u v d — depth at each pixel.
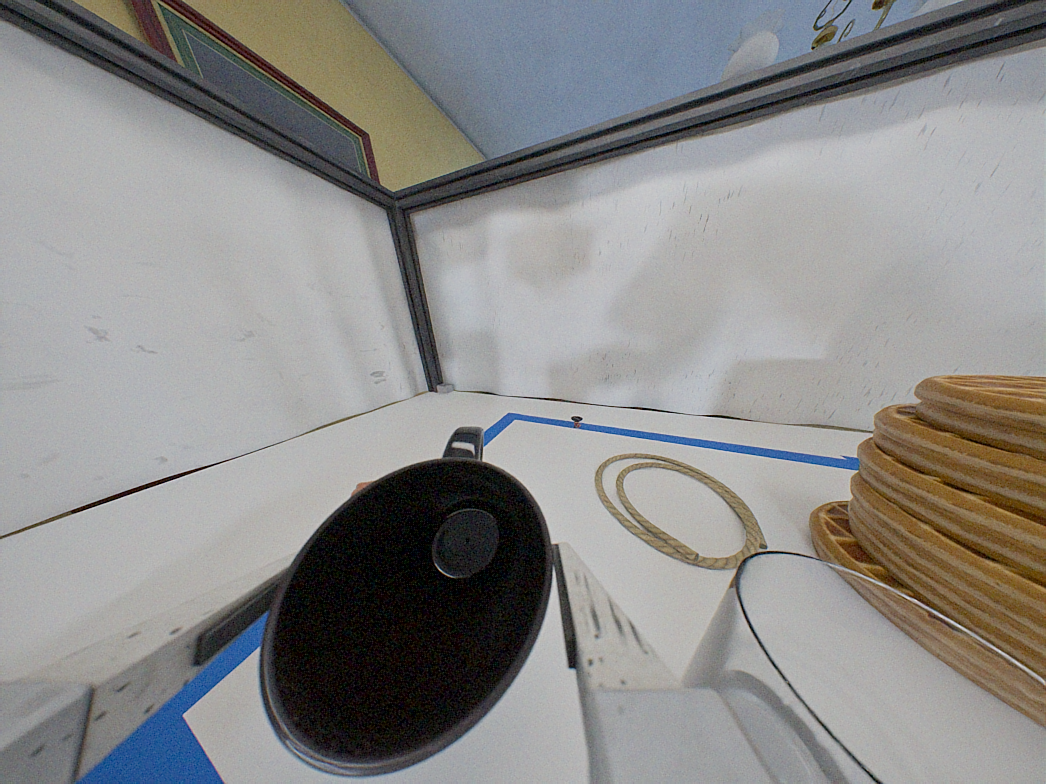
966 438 0.134
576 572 0.065
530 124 1.421
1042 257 0.302
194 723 0.122
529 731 0.118
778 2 0.903
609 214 0.451
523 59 1.077
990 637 0.124
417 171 1.233
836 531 0.197
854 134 0.319
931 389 0.147
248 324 0.387
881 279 0.357
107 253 0.273
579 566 0.068
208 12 0.630
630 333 0.515
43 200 0.241
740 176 0.371
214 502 0.283
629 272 0.470
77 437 0.276
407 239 0.590
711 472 0.322
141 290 0.295
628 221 0.441
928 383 0.152
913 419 0.160
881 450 0.171
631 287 0.479
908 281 0.355
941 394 0.139
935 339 0.365
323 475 0.333
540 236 0.515
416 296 0.637
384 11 0.906
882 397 0.413
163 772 0.109
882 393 0.412
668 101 0.334
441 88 1.199
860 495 0.171
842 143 0.325
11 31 0.222
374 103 1.011
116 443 0.299
